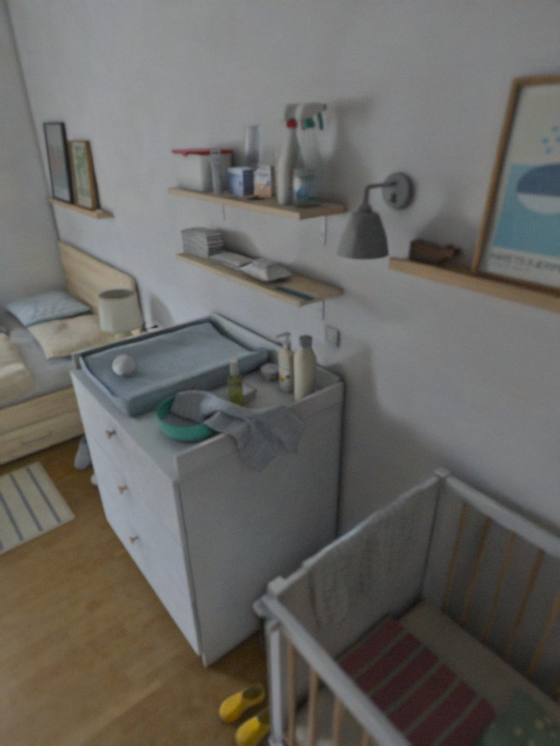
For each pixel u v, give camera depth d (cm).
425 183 123.2
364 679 131.5
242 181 165.3
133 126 238.2
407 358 145.7
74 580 214.8
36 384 283.5
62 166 328.1
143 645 187.7
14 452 286.5
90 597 207.0
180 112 201.6
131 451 160.7
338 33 129.8
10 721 164.7
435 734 119.4
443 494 140.0
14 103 348.8
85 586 211.9
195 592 160.2
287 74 148.5
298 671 124.5
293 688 107.7
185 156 178.2
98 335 309.6
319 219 156.9
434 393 141.7
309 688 132.3
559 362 110.5
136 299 277.8
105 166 280.5
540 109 96.2
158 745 157.6
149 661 182.1
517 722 121.6
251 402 173.1
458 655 139.5
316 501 186.0
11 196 368.0
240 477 153.8
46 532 240.3
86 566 221.5
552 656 137.3
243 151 176.8
